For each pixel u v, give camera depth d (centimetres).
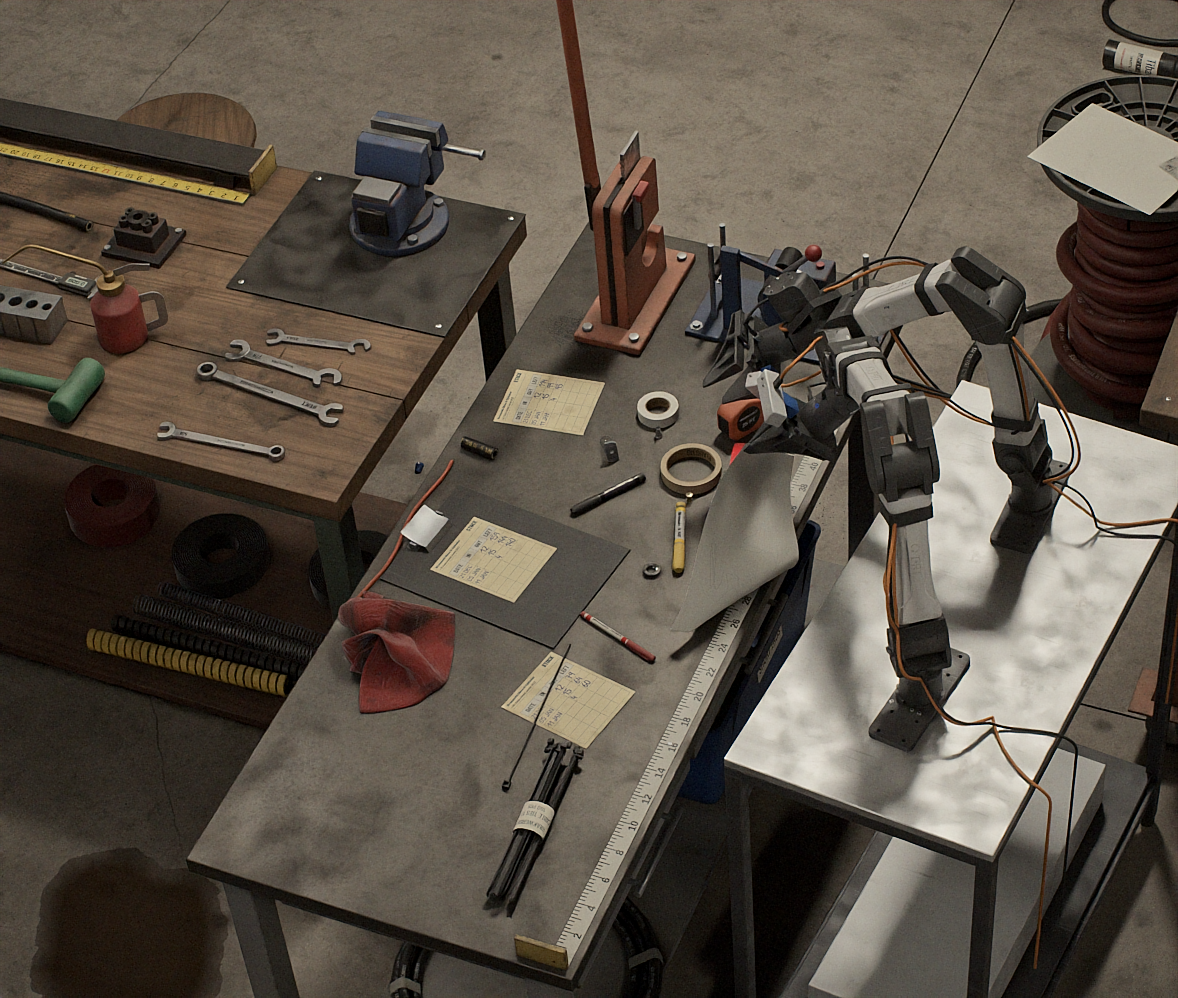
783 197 618.8
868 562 410.0
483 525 426.1
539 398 446.2
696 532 422.2
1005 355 393.4
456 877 378.3
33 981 478.4
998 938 439.8
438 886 377.4
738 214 615.6
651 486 430.1
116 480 529.0
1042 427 406.6
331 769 393.8
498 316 485.0
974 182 618.0
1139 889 475.1
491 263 468.0
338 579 449.5
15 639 507.9
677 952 473.6
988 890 375.1
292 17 685.0
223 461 438.4
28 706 525.4
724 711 482.1
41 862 497.7
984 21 662.5
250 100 660.8
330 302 463.8
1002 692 389.9
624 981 445.9
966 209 611.3
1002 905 444.4
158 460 441.1
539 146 638.8
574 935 369.6
